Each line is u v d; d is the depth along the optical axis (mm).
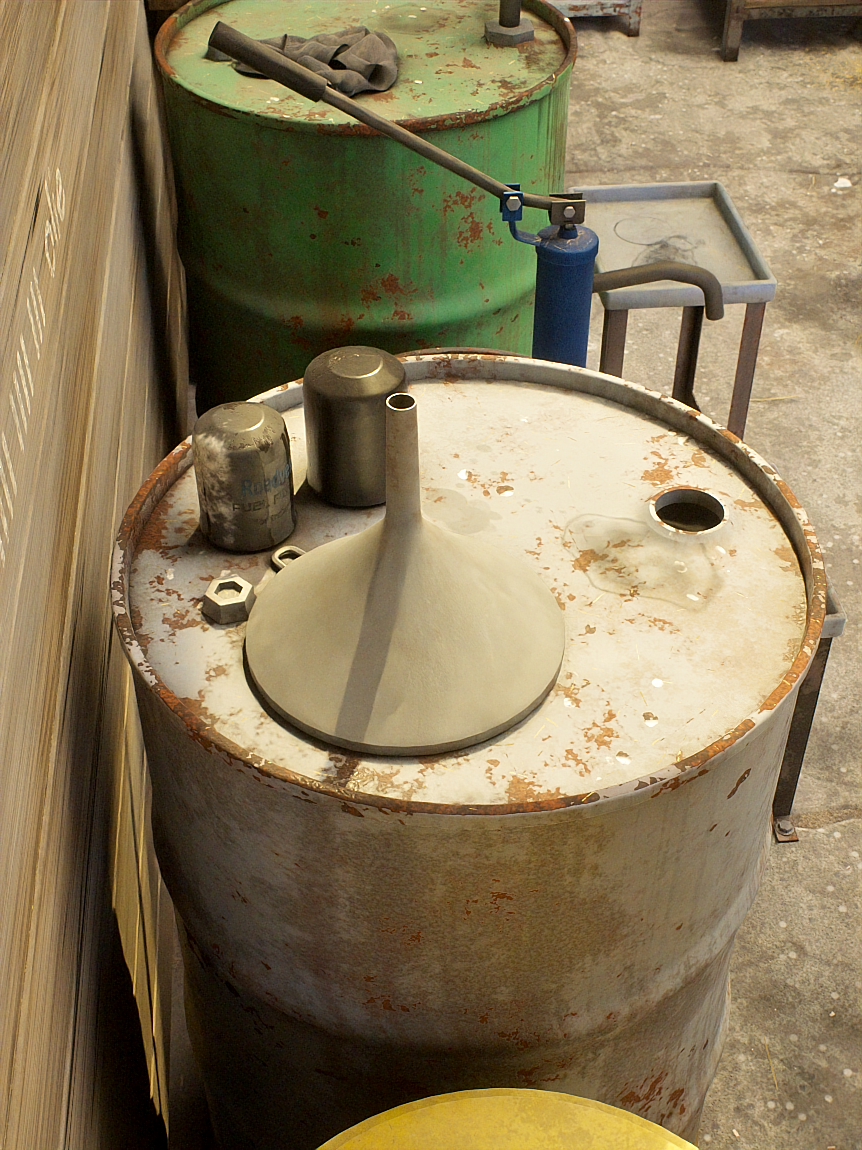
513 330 2186
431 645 1099
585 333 1761
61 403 1309
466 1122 1139
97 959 1302
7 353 1074
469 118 1901
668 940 1212
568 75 2058
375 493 1306
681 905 1190
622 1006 1230
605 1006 1221
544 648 1146
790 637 1190
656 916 1176
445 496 1327
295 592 1162
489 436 1397
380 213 1960
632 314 3224
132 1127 1450
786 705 1124
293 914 1165
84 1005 1218
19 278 1143
